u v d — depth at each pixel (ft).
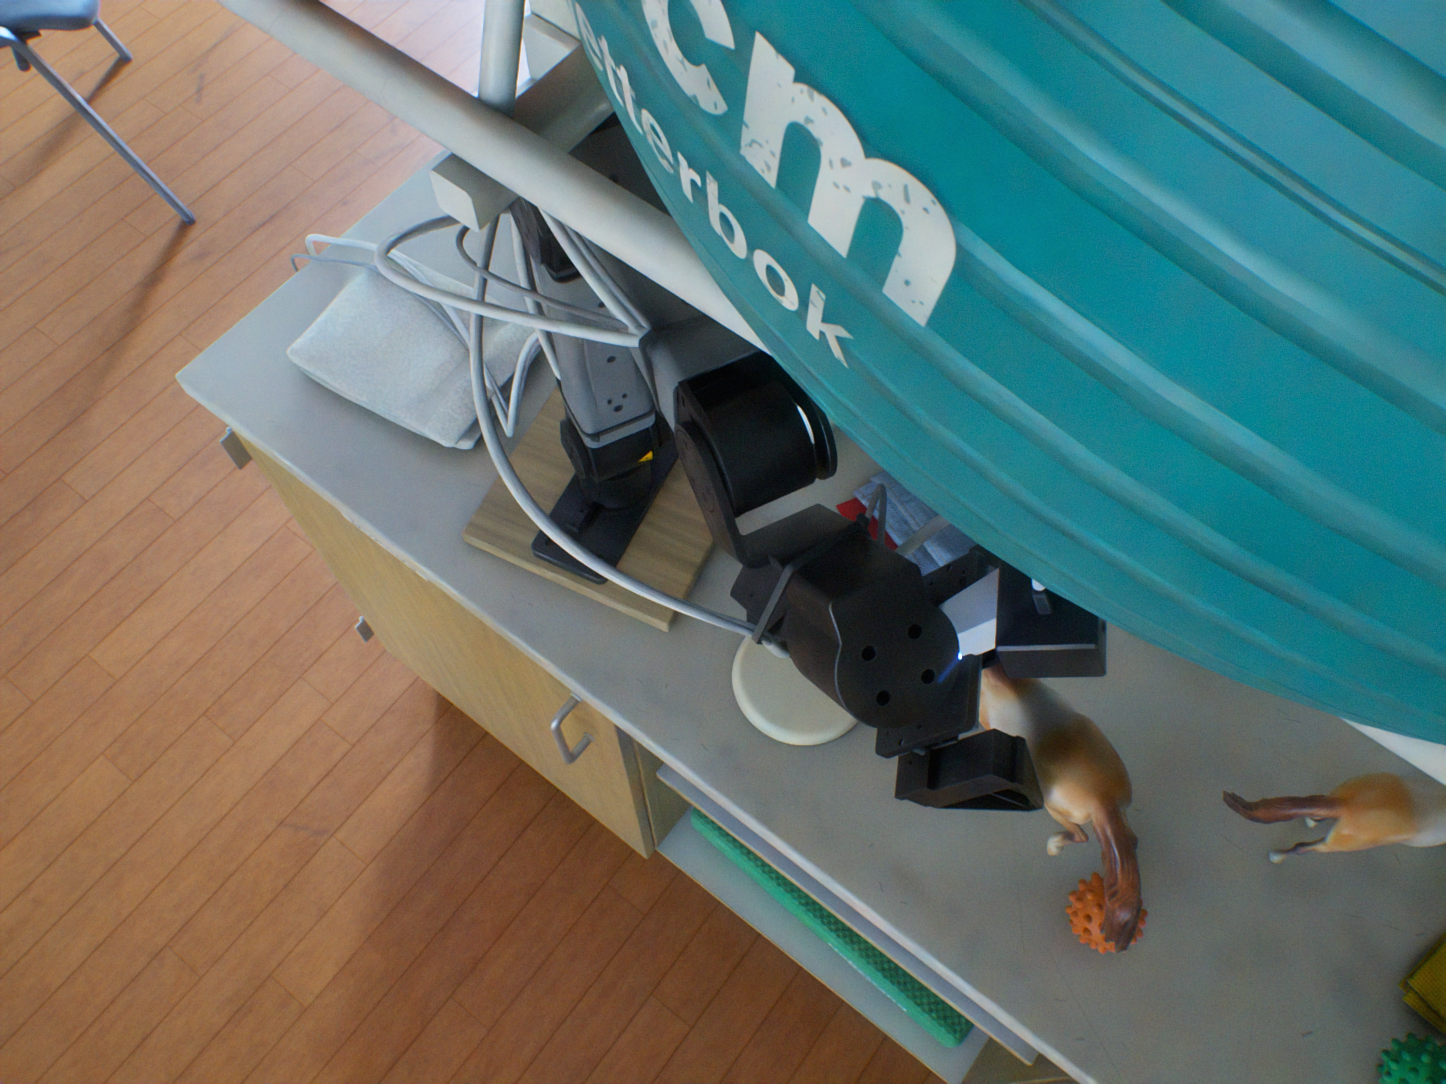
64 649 6.264
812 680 1.736
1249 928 2.998
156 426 6.889
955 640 1.664
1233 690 3.283
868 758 3.180
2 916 5.653
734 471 1.749
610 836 5.869
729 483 1.750
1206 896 3.031
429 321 3.674
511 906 5.711
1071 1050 2.863
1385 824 2.720
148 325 7.210
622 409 2.877
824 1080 5.390
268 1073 5.366
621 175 2.022
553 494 3.459
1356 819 2.743
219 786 5.950
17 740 6.039
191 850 5.806
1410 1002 2.898
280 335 3.769
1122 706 3.257
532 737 4.908
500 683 4.391
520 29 1.533
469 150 1.585
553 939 5.646
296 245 7.506
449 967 5.582
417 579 3.888
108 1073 5.356
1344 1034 2.889
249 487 6.718
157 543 6.551
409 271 3.743
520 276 2.650
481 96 1.593
